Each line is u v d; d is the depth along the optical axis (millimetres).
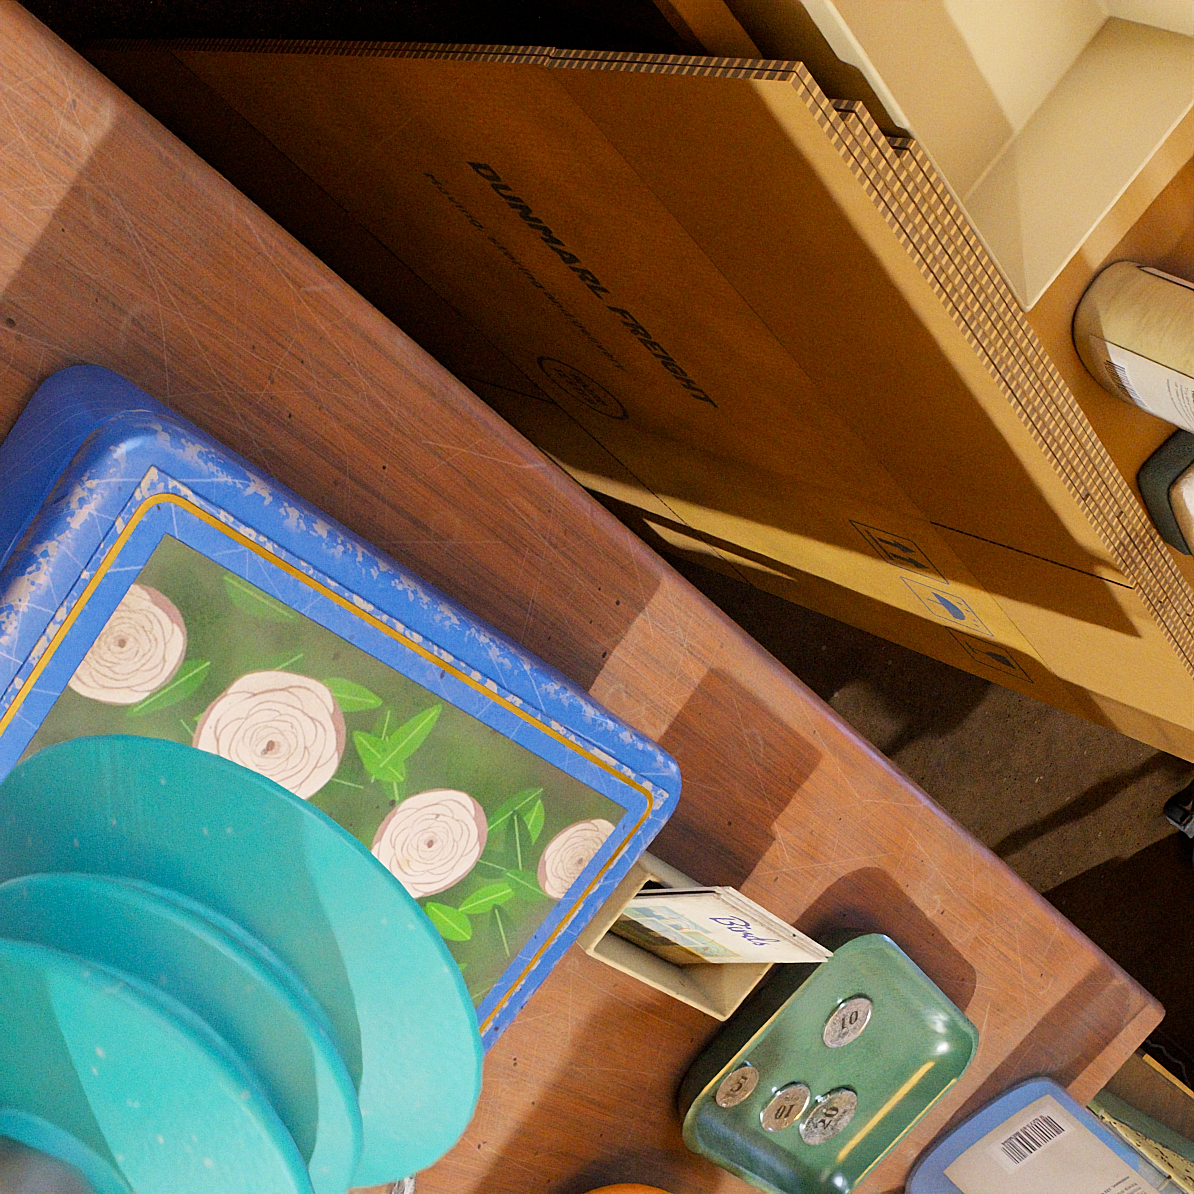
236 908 75
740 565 1251
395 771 325
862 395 731
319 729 308
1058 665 985
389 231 912
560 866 371
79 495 254
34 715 272
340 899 76
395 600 301
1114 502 720
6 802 81
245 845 75
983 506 782
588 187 675
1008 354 623
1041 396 649
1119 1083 1008
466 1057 82
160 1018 68
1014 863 2060
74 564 260
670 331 800
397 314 1099
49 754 78
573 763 353
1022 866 2076
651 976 458
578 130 623
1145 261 747
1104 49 637
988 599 935
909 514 865
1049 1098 684
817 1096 596
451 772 334
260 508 273
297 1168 72
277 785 75
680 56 533
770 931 439
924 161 543
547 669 343
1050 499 718
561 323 896
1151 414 771
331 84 728
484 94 640
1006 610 936
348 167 837
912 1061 620
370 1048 80
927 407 698
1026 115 650
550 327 916
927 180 550
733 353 777
